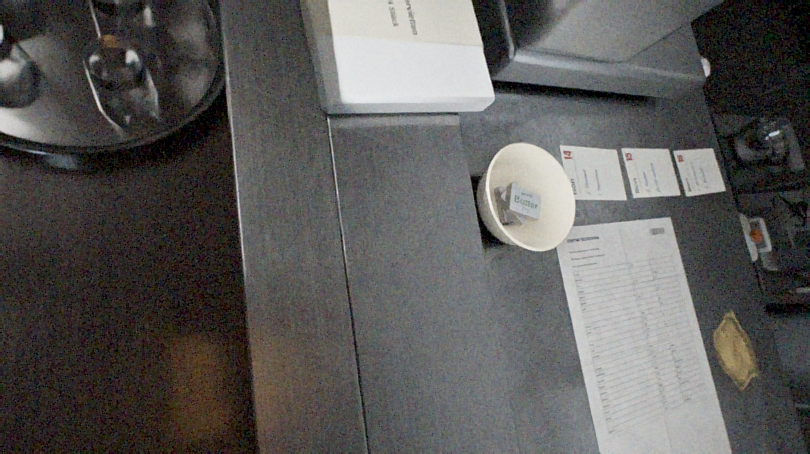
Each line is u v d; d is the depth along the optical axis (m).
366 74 0.334
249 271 0.290
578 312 0.502
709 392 0.570
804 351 1.843
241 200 0.298
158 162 0.346
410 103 0.352
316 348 0.298
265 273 0.294
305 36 0.348
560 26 0.411
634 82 0.569
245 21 0.328
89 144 0.325
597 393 0.488
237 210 0.297
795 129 2.872
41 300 0.295
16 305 0.289
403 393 0.317
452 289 0.355
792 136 2.264
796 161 2.254
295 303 0.298
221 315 0.341
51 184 0.312
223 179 0.365
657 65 0.565
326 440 0.287
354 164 0.341
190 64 0.370
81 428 0.290
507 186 0.465
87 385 0.296
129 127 0.339
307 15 0.333
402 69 0.350
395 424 0.310
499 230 0.420
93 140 0.326
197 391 0.323
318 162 0.329
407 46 0.357
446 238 0.363
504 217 0.462
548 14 0.404
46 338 0.292
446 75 0.369
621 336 0.523
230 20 0.323
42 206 0.307
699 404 0.557
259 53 0.328
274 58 0.332
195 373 0.325
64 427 0.286
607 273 0.537
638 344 0.533
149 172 0.342
